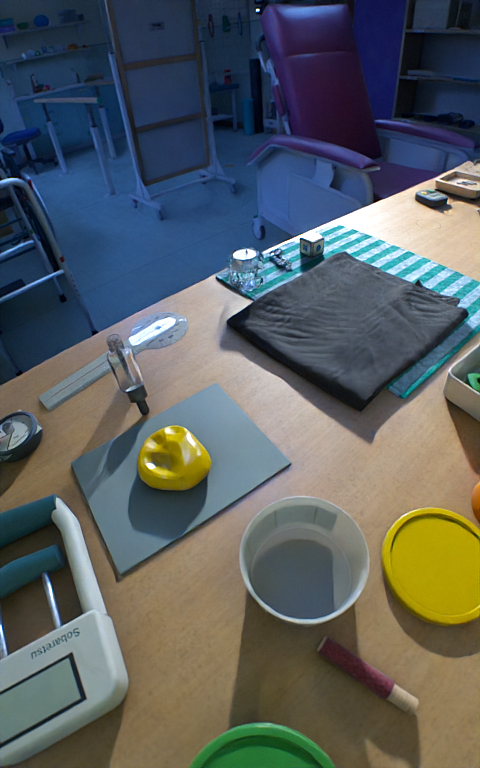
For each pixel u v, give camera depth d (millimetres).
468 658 252
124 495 373
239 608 295
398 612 282
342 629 278
